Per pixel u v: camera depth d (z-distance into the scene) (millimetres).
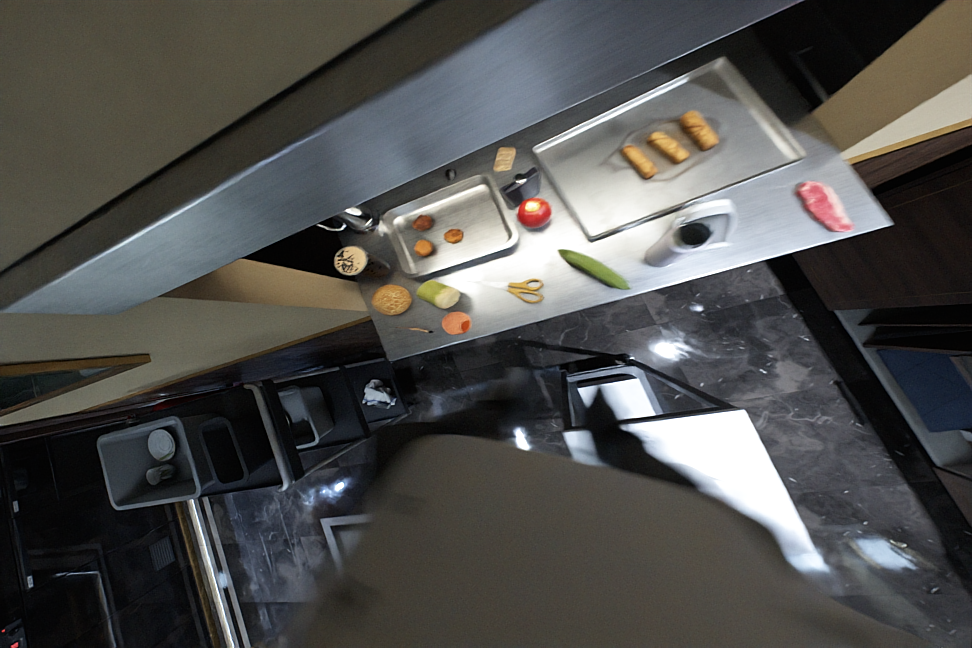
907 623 1159
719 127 540
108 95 139
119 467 1066
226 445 952
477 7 129
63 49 119
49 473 1872
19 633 1571
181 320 466
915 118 429
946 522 1134
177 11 116
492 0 127
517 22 127
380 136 169
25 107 135
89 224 210
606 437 116
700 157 548
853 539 1210
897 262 878
